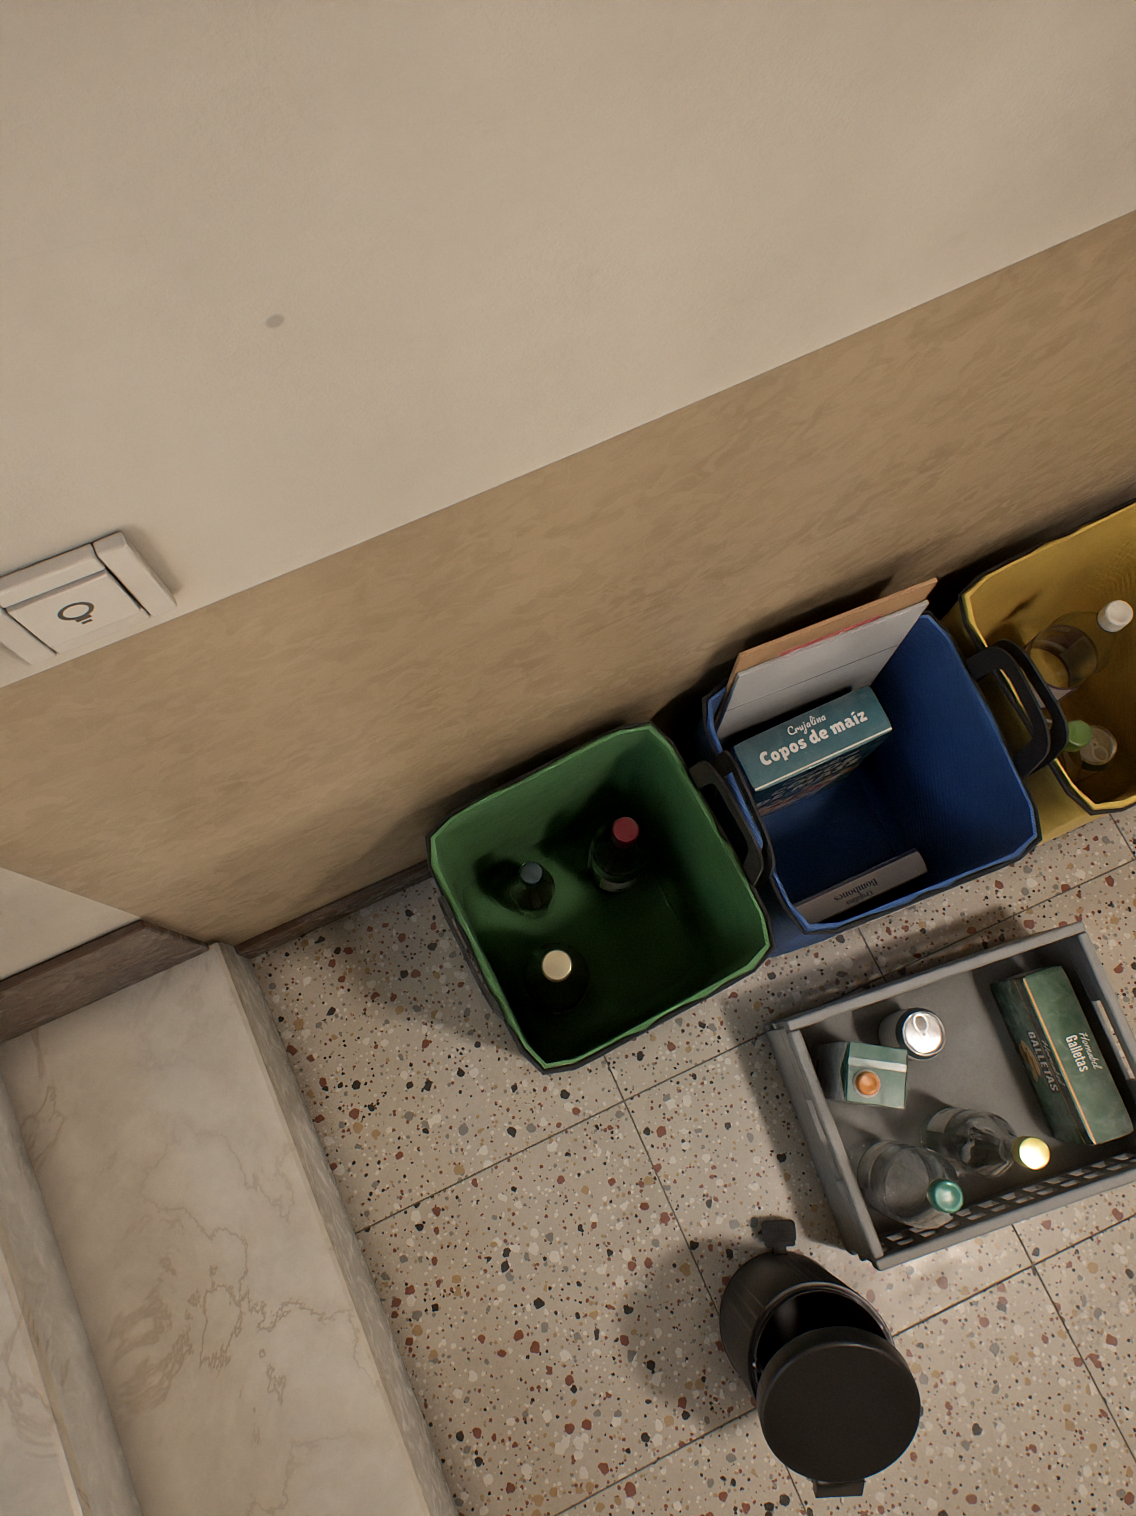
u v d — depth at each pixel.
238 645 0.785
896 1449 1.324
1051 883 1.750
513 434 0.688
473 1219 1.635
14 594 0.603
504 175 0.496
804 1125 1.630
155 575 0.652
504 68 0.446
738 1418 1.586
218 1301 1.445
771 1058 1.688
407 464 0.668
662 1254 1.628
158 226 0.443
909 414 0.931
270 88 0.411
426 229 0.504
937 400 0.930
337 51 0.409
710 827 1.346
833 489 1.009
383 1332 1.553
